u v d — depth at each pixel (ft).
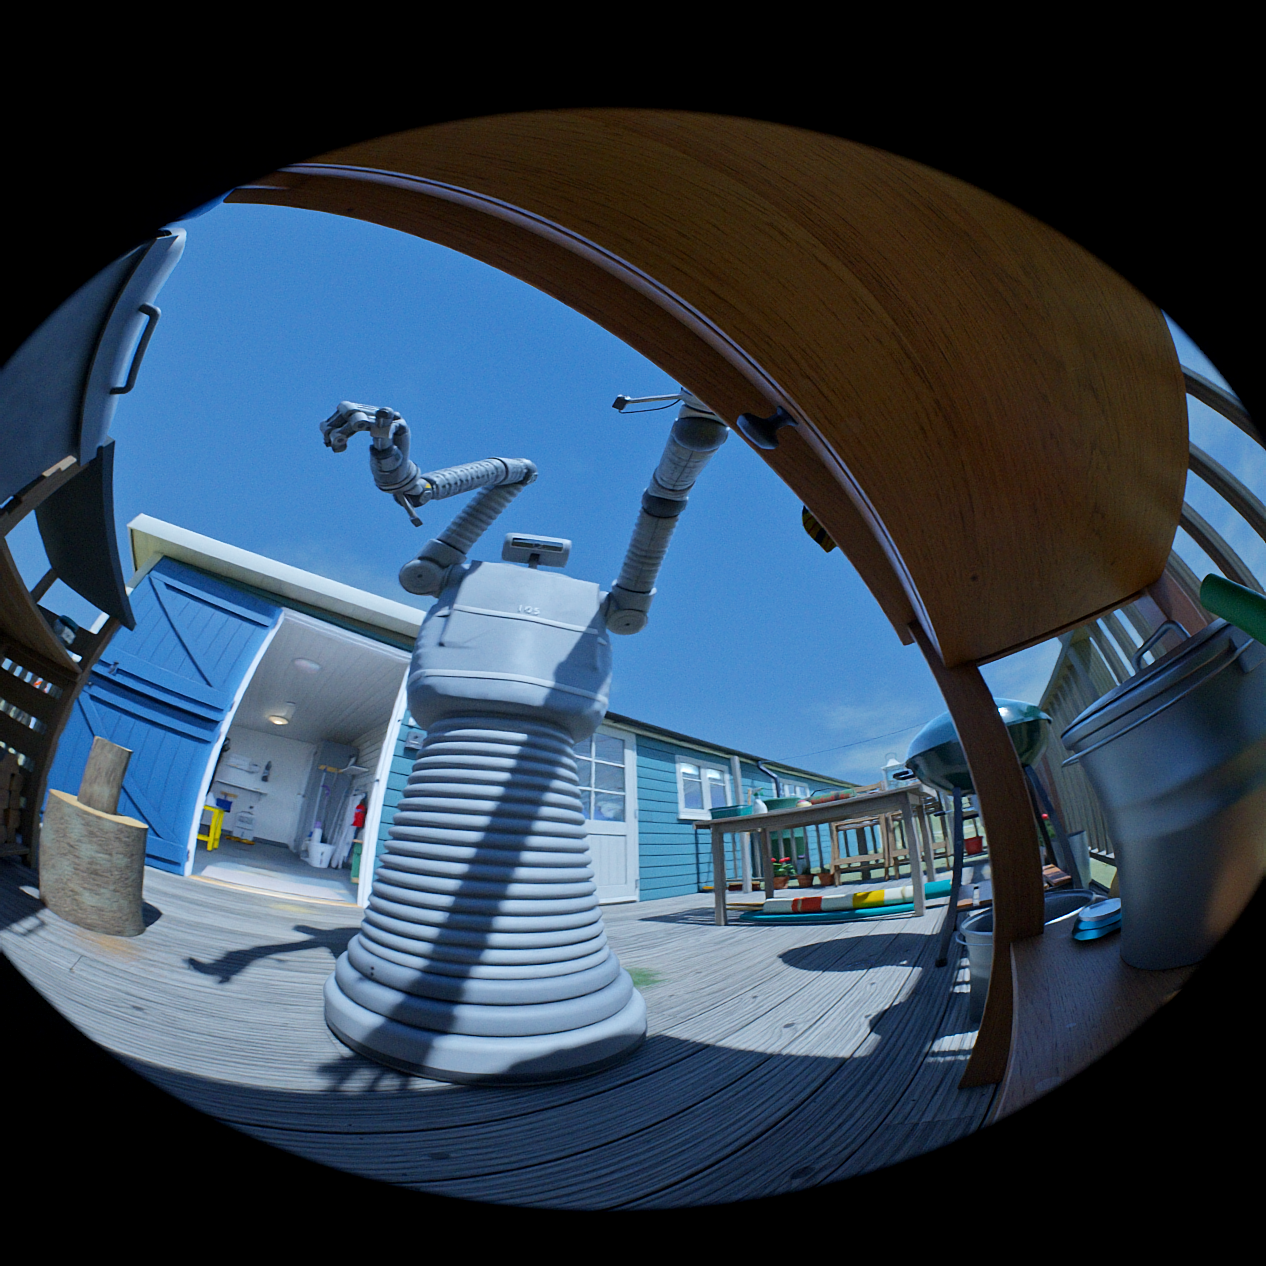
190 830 3.792
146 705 4.034
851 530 1.134
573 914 1.853
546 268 0.431
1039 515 0.626
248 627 6.027
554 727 2.766
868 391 0.463
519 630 3.048
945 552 0.803
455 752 2.352
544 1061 0.912
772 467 0.946
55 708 1.595
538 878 1.865
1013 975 0.409
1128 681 0.415
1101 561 0.703
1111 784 0.431
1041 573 0.813
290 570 6.573
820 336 0.381
